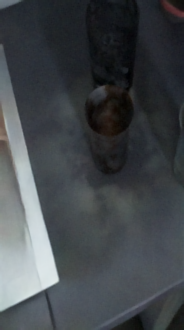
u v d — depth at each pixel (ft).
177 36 1.963
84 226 1.463
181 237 1.416
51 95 1.807
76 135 1.680
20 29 2.067
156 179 1.546
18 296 1.332
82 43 1.976
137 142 1.642
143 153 1.612
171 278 1.341
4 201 2.136
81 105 1.765
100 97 1.455
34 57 1.946
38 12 2.131
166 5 1.868
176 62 1.868
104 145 1.385
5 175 2.221
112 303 1.311
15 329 1.284
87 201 1.515
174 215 1.462
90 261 1.392
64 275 1.371
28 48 1.984
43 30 2.048
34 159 1.631
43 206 1.516
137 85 1.806
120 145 1.404
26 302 1.329
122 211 1.484
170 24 2.013
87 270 1.376
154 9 2.083
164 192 1.514
